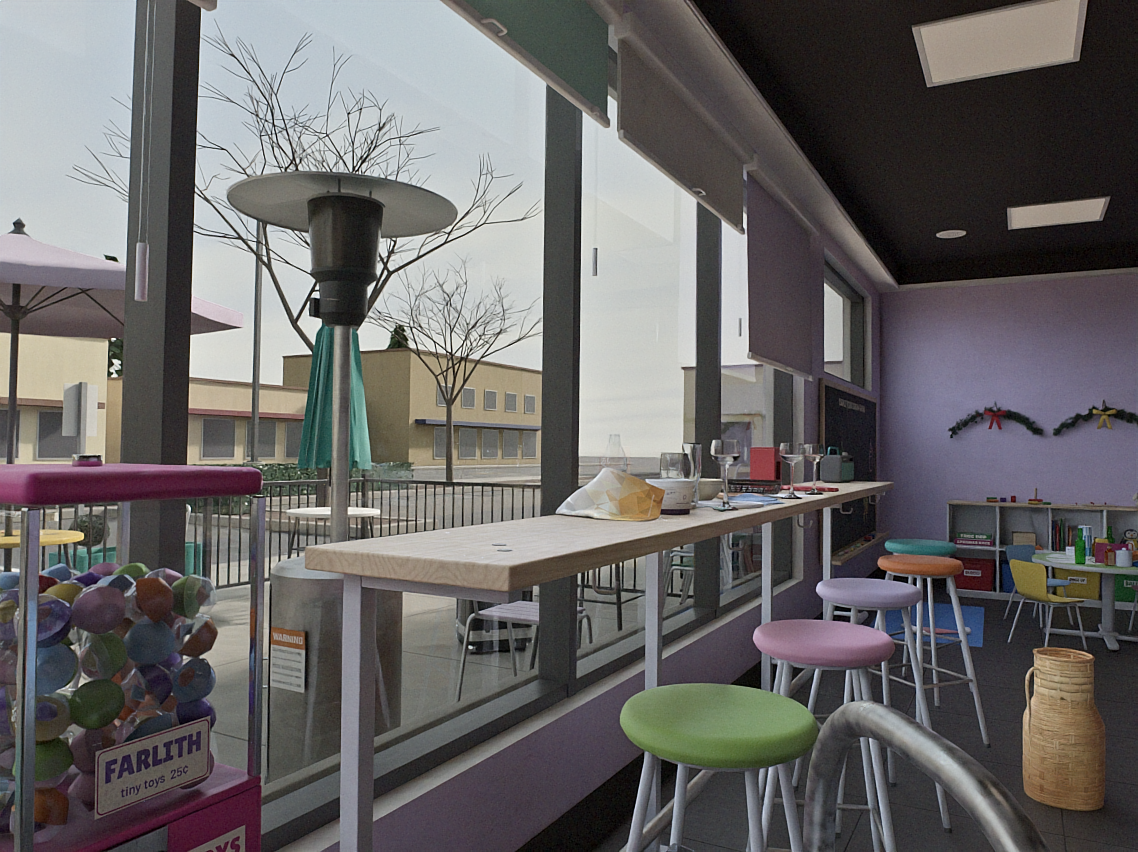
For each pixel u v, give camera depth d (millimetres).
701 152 3268
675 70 2898
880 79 3770
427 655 4854
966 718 3784
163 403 1347
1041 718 2879
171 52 1367
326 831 1637
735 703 1471
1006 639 5412
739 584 4706
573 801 2436
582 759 2487
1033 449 7131
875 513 7313
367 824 1381
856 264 6625
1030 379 7159
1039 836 525
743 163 3745
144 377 1371
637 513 2039
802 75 3745
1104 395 6891
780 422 5041
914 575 3423
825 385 5484
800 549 5008
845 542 6087
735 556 6211
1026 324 7187
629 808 2764
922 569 3373
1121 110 4050
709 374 3830
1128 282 6833
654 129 2849
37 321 5262
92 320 5383
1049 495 7061
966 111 4105
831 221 5401
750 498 2665
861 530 6699
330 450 6230
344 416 2977
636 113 2716
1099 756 2809
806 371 4841
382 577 1275
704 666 3443
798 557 5012
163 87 1374
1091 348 6947
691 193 3151
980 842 2566
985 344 7338
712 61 3199
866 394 7076
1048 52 3474
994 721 3742
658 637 2491
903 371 7660
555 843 2325
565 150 2617
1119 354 6848
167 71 1370
